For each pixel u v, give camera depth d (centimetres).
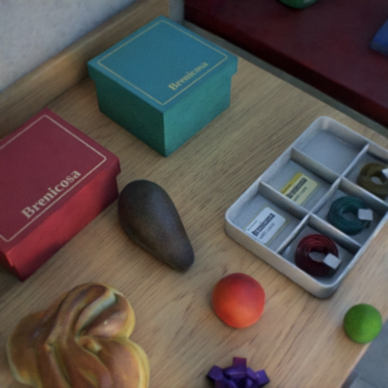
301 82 90.2
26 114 78.8
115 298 60.1
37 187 63.4
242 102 82.0
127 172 74.2
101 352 54.5
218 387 55.4
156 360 59.3
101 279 64.9
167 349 60.0
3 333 60.7
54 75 79.1
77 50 80.1
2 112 74.8
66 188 63.3
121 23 84.4
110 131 78.4
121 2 84.4
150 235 63.1
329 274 64.9
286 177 73.5
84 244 67.7
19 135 68.1
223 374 56.8
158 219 62.7
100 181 65.5
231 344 60.4
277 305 63.2
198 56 74.4
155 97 69.8
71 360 54.0
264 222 69.0
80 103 81.7
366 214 67.9
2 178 64.1
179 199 71.7
